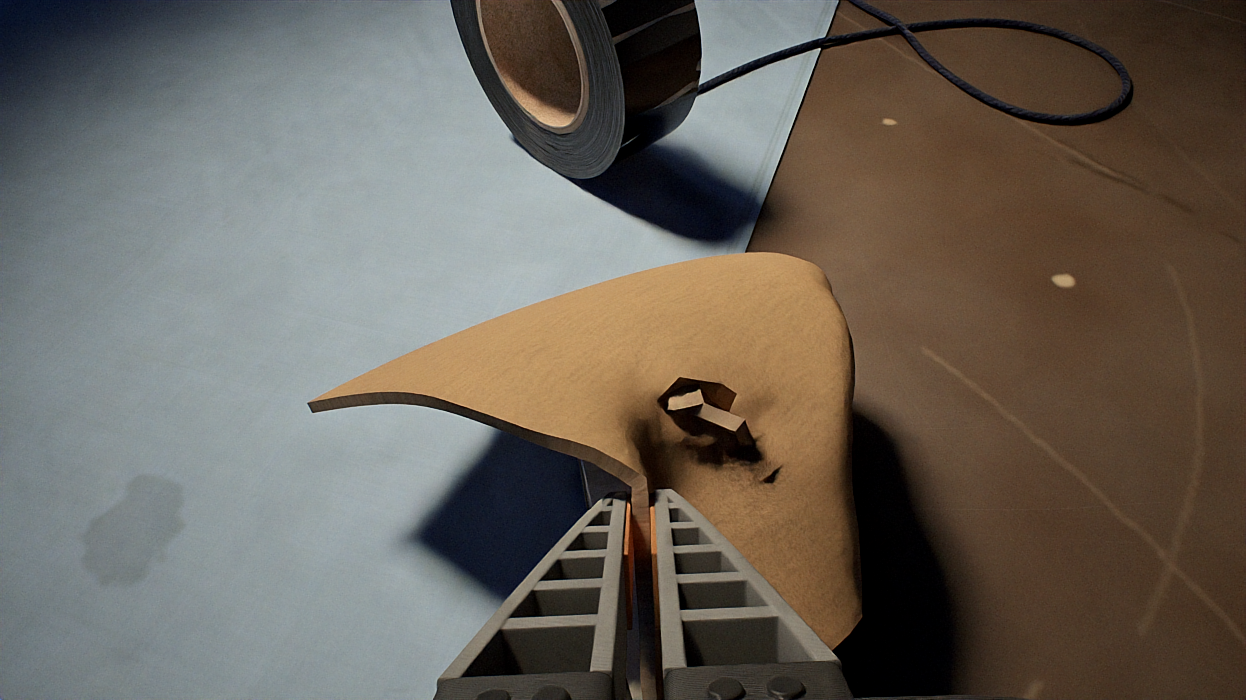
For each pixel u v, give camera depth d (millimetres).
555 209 399
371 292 364
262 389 328
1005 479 288
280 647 255
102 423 319
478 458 301
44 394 331
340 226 397
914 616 256
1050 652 246
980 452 296
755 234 383
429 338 343
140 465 305
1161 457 291
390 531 282
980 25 510
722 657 116
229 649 255
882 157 420
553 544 276
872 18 522
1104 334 332
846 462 205
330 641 256
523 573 269
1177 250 364
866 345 333
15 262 388
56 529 287
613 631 112
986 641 249
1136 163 408
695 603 131
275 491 295
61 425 319
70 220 409
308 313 356
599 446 178
